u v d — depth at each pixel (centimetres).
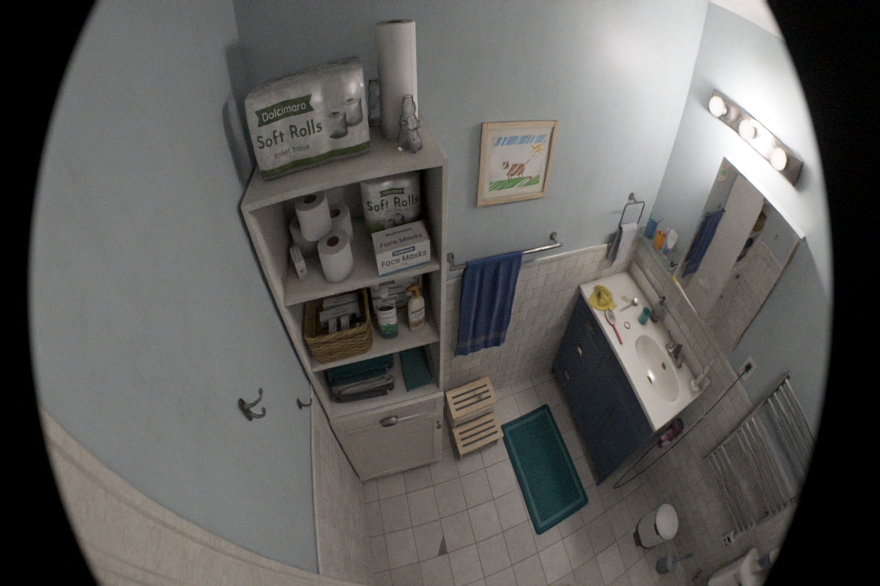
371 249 109.2
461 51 94.3
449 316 173.4
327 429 136.0
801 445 62.6
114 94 24.5
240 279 69.8
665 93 118.6
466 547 174.7
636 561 152.7
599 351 178.9
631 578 146.6
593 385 188.3
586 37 97.6
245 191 77.6
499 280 153.4
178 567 25.8
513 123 113.5
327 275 98.4
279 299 91.7
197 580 28.5
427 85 99.1
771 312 88.7
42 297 13.8
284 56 79.9
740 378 109.3
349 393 139.8
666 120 129.0
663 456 171.6
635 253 190.3
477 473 204.9
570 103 114.6
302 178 76.4
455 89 102.2
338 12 77.3
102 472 17.9
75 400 17.1
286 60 80.8
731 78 89.8
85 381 19.2
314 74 69.6
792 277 75.0
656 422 130.3
